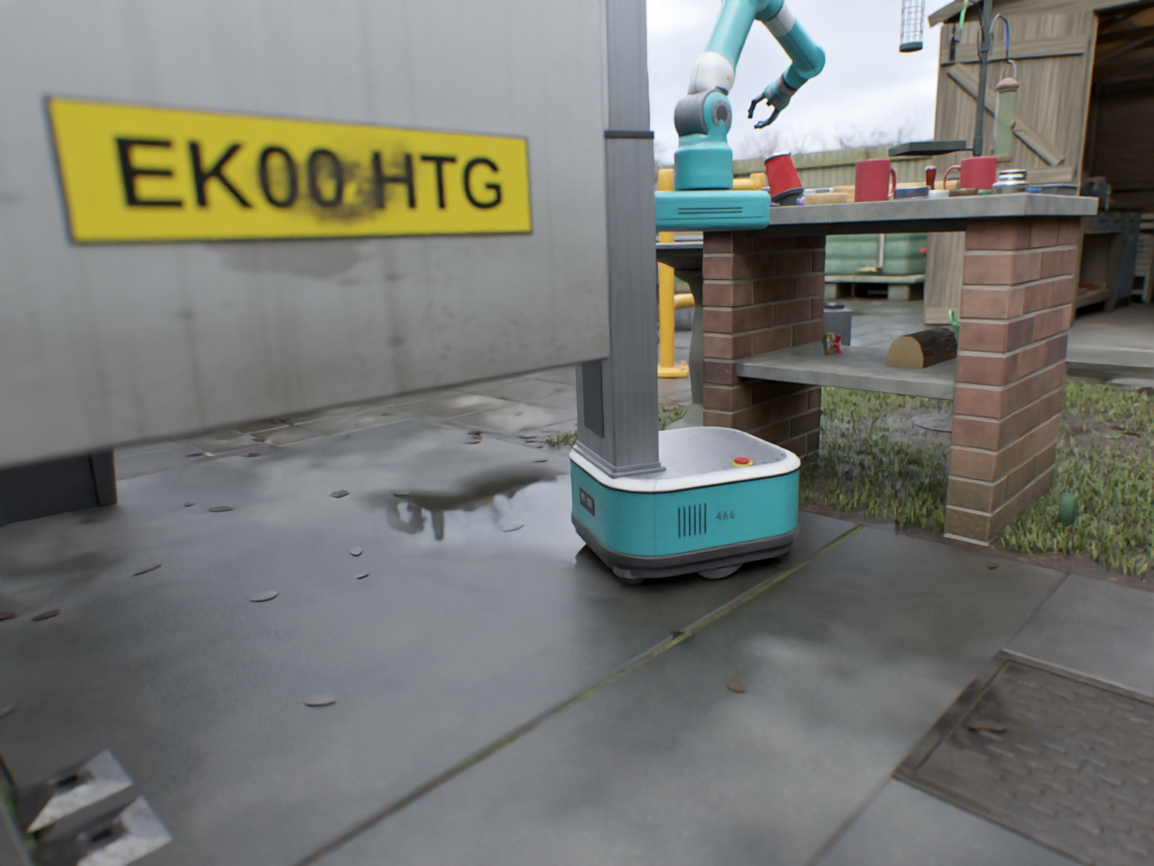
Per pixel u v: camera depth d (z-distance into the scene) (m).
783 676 1.349
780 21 1.778
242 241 0.763
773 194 2.088
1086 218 5.746
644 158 1.545
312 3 0.778
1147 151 7.288
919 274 8.776
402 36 0.850
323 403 0.846
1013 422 1.883
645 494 1.617
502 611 1.620
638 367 1.634
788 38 1.814
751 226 1.689
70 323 0.672
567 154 1.039
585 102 1.048
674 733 1.203
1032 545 1.855
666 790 1.078
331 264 0.830
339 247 0.834
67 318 0.670
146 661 1.459
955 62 4.619
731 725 1.218
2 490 2.216
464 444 2.981
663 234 4.173
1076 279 5.778
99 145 0.666
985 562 1.783
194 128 0.716
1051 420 2.134
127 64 0.675
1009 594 1.623
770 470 1.698
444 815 1.043
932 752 1.145
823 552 1.881
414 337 0.915
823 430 3.008
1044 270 1.896
